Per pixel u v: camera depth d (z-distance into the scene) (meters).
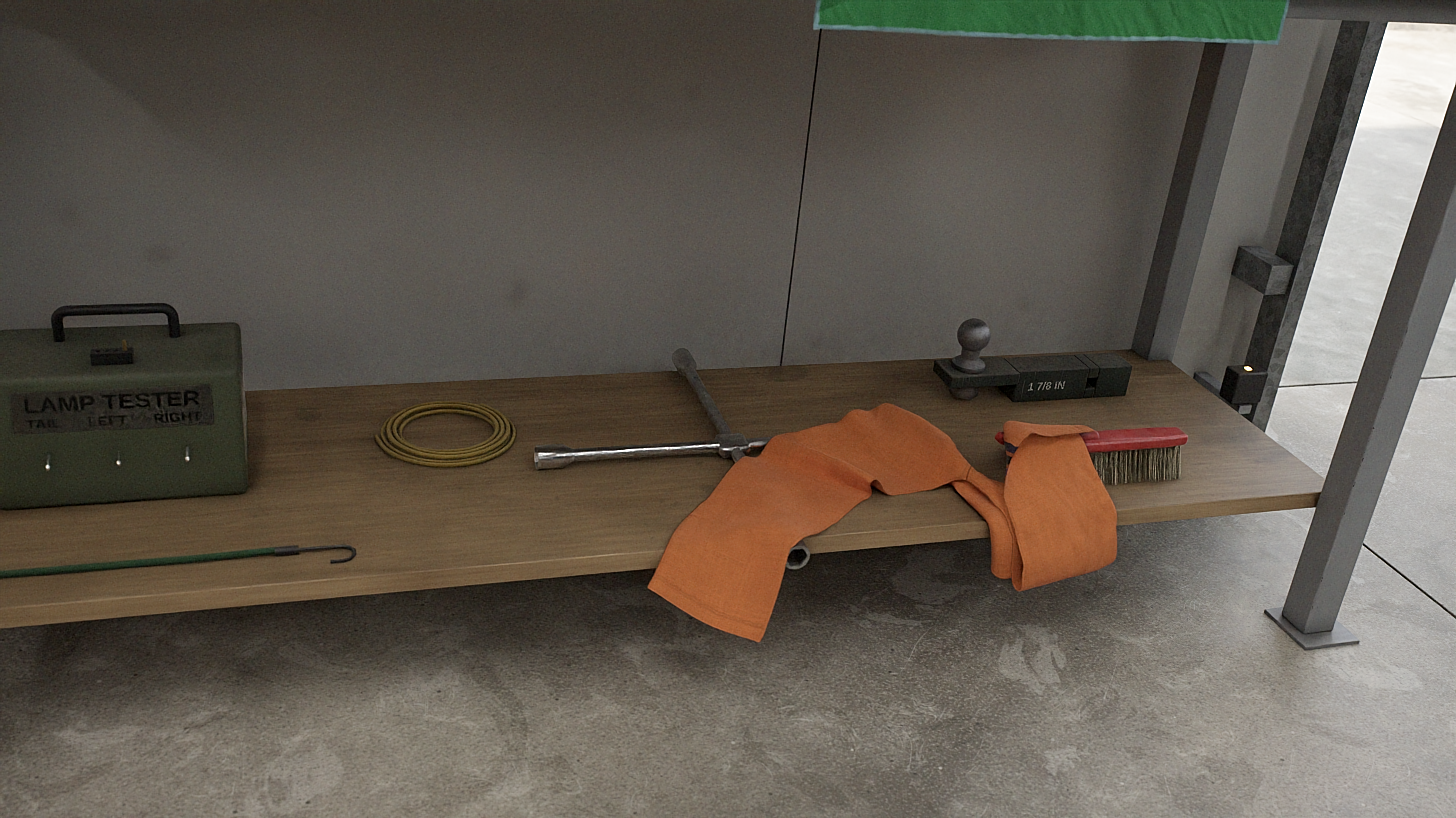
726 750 1.567
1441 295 1.665
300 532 1.525
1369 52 2.051
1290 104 2.172
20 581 1.398
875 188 2.021
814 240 2.030
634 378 1.954
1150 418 1.995
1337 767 1.641
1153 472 1.818
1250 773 1.617
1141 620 1.883
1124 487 1.799
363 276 1.852
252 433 1.712
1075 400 2.026
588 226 1.915
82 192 1.697
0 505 1.501
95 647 1.626
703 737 1.583
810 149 1.962
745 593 1.566
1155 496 1.784
